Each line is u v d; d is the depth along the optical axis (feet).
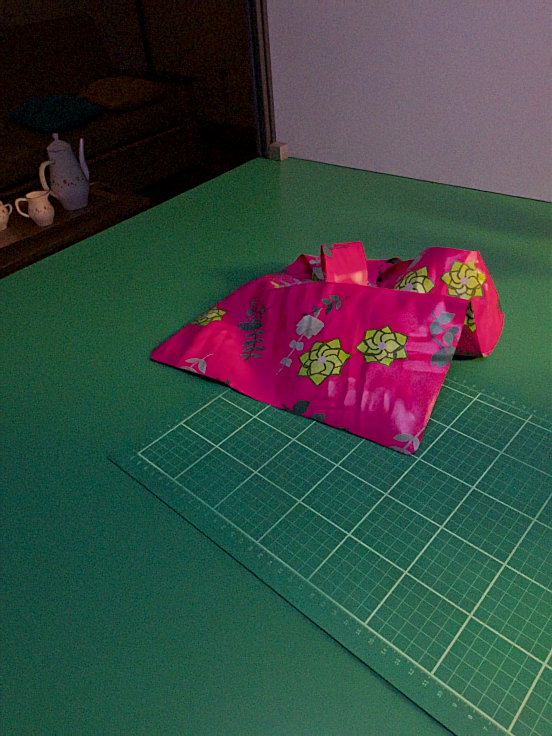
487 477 1.592
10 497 1.650
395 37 3.035
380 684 1.194
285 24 3.363
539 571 1.364
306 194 3.305
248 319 2.277
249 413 1.853
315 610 1.320
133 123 10.209
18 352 2.219
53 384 2.049
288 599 1.344
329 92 3.421
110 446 1.786
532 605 1.300
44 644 1.304
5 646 1.305
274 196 3.310
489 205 3.024
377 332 1.868
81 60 10.956
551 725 1.110
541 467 1.610
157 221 3.126
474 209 2.997
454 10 2.804
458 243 2.711
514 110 2.878
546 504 1.512
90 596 1.391
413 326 1.842
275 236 2.897
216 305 2.374
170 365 2.095
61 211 6.231
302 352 1.932
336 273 2.240
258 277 2.533
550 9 2.575
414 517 1.502
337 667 1.226
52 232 5.844
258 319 2.233
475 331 1.895
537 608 1.293
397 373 1.769
